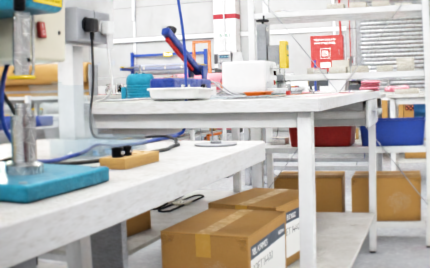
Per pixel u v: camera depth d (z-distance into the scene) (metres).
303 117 1.478
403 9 3.189
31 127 0.708
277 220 1.962
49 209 0.584
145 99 2.050
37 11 0.715
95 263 1.381
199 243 1.746
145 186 0.777
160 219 2.856
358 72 3.332
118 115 1.632
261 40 3.135
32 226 0.545
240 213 2.035
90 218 0.645
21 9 0.646
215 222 1.902
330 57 12.127
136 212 0.750
